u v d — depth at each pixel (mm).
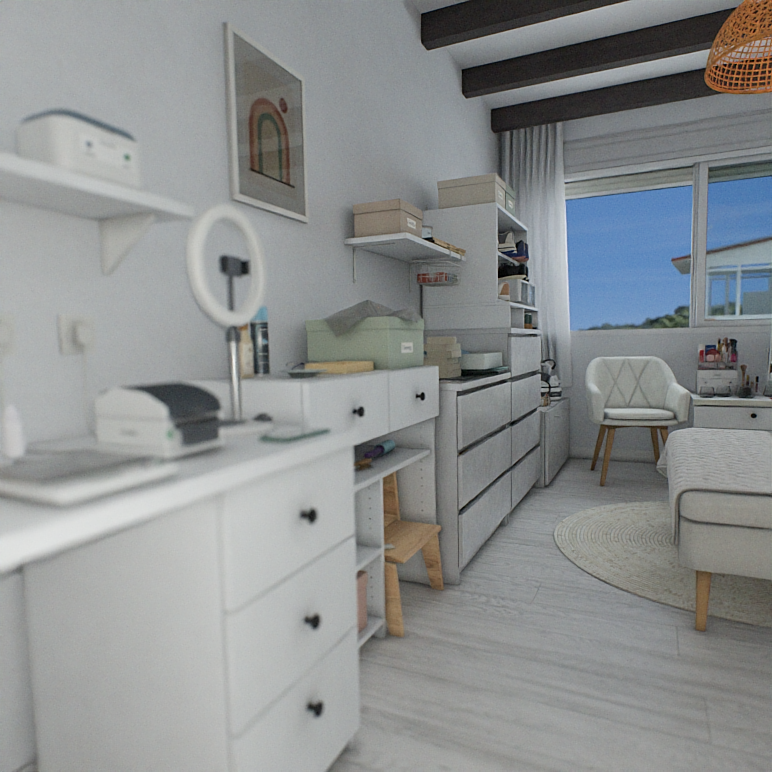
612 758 1293
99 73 1308
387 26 2667
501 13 2854
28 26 1160
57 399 1231
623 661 1681
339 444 1192
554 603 2060
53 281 1218
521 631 1867
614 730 1386
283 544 1046
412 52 2938
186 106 1549
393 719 1443
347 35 2331
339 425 1495
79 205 1157
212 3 1631
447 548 2236
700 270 4108
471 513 2304
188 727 984
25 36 1155
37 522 631
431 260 2689
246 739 960
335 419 1476
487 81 3595
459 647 1777
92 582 1057
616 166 4262
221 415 1065
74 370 1265
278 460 1000
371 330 1894
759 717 1421
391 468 1869
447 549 2237
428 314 3061
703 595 1845
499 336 2905
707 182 4044
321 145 2168
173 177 1513
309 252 2107
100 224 1293
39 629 1136
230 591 920
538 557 2499
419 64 3025
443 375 2469
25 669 1178
